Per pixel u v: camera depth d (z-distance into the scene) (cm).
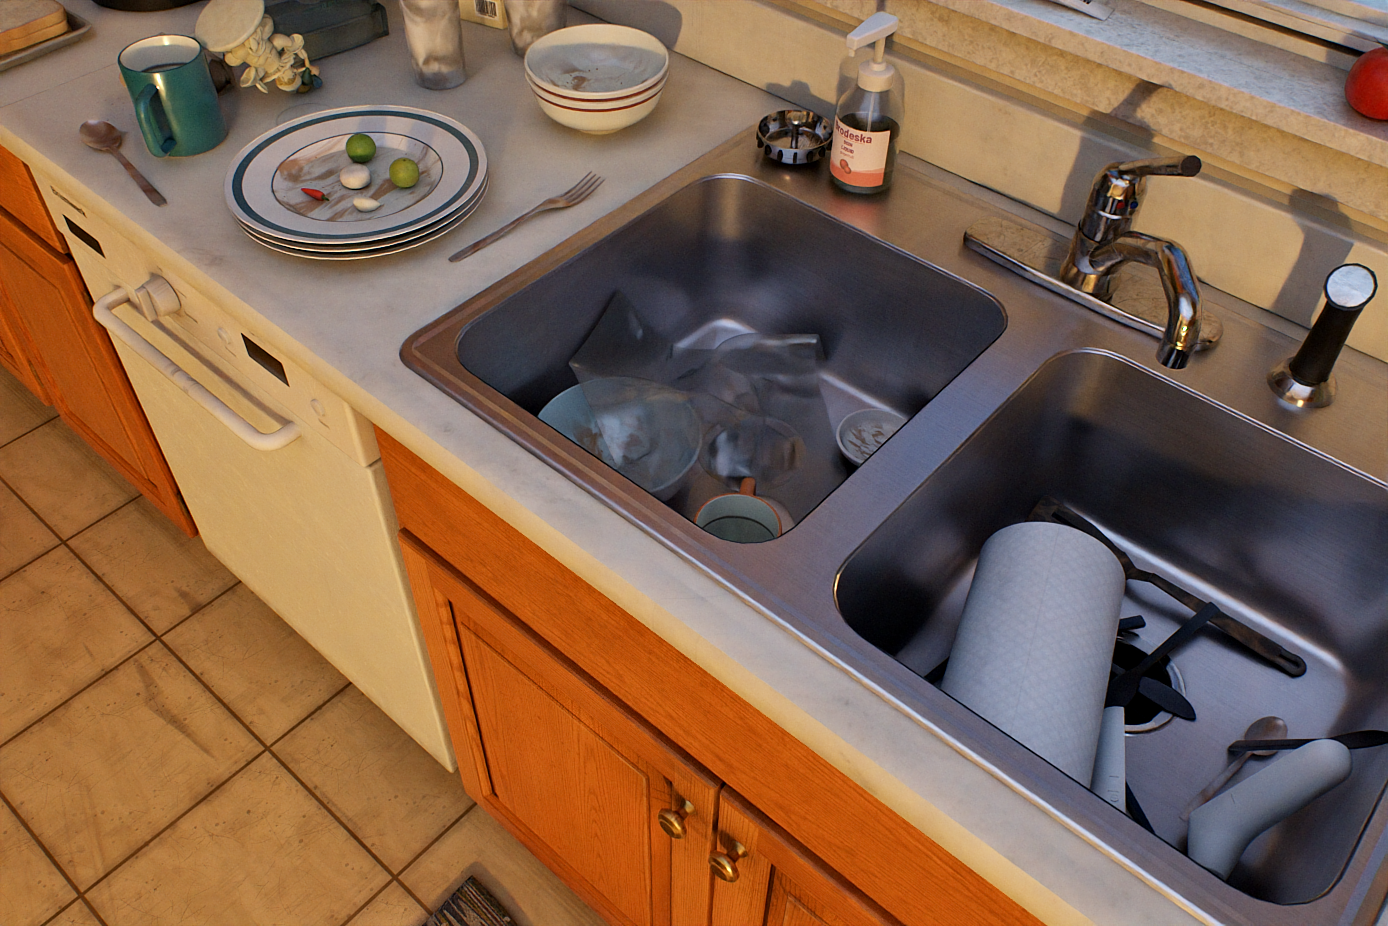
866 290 118.8
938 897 82.1
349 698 183.1
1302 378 98.2
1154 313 104.7
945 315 113.6
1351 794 81.5
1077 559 94.6
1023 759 75.2
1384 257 97.7
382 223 109.3
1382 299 99.7
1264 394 99.5
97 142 124.8
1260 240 104.1
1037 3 106.1
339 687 184.5
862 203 118.6
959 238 114.6
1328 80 96.9
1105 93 107.2
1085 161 111.5
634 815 116.1
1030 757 75.3
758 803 94.0
